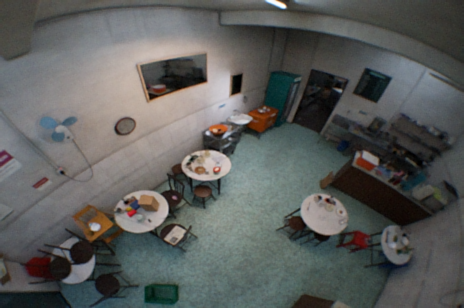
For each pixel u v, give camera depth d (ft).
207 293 6.463
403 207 6.763
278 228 8.631
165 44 4.656
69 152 5.118
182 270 7.300
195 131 9.904
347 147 12.222
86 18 2.321
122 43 3.688
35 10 0.467
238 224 8.941
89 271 5.132
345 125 11.644
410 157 8.309
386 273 5.732
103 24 2.782
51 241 6.453
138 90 5.520
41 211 5.327
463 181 3.717
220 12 4.534
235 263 7.475
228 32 5.815
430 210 5.327
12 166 3.631
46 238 6.115
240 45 6.997
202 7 3.767
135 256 7.768
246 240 8.289
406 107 6.965
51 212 5.768
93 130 5.336
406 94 6.349
